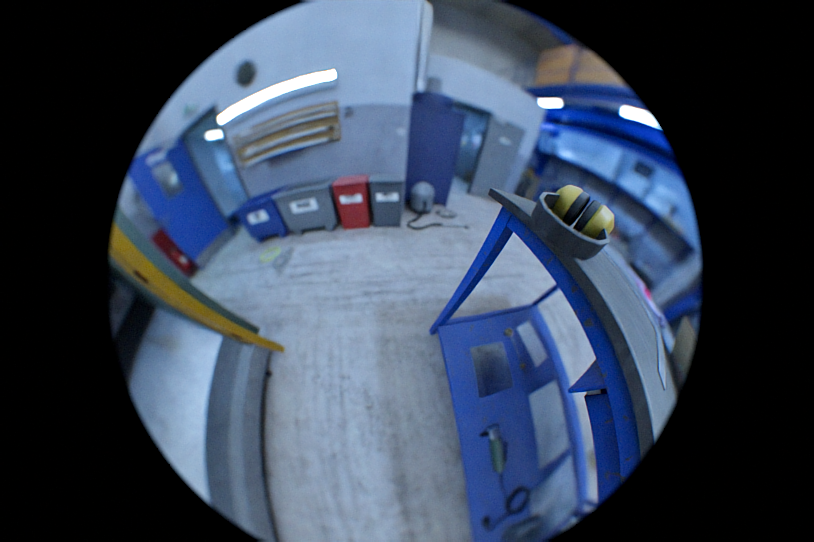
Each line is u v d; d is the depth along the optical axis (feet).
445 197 7.022
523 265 4.887
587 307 0.345
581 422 1.182
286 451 1.134
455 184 12.054
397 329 3.084
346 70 1.579
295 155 3.606
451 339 2.365
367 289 3.693
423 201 5.838
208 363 1.041
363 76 1.877
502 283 4.154
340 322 3.066
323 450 1.358
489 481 0.765
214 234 3.867
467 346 2.285
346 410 1.945
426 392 2.283
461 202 8.500
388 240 5.064
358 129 3.467
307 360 2.426
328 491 0.796
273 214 4.055
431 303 3.557
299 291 3.468
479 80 3.177
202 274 3.347
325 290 3.568
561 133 5.709
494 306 3.588
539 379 1.782
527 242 0.691
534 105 3.511
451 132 4.247
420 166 5.578
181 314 0.711
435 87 3.002
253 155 2.834
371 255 4.512
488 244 1.080
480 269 1.255
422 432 1.787
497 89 3.408
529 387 1.719
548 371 1.850
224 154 5.593
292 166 3.914
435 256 4.681
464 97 4.284
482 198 10.072
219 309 1.530
